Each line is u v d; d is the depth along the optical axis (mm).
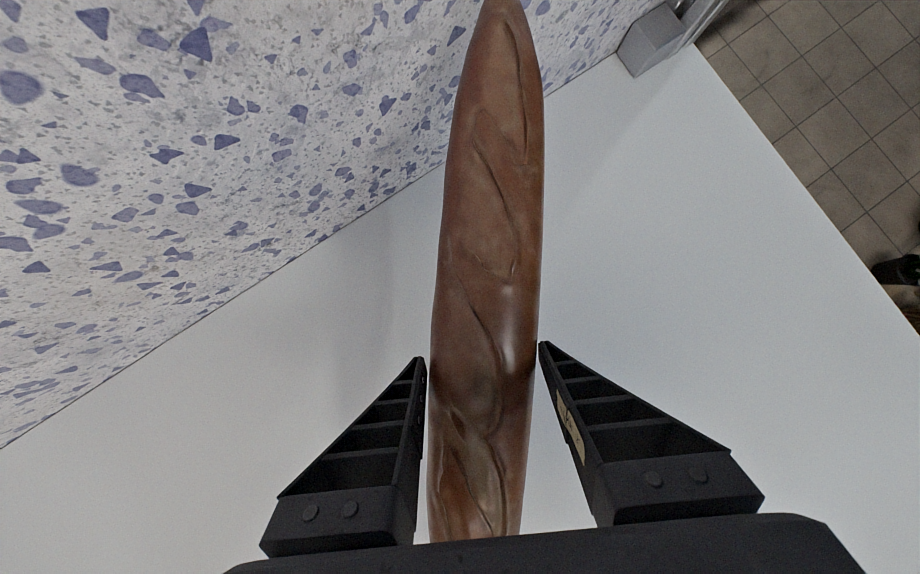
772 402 318
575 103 339
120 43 112
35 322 198
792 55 1198
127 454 307
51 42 102
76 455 307
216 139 163
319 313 320
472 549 73
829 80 1192
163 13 111
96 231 168
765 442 314
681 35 312
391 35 171
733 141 338
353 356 317
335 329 319
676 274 326
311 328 318
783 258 329
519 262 142
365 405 313
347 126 209
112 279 204
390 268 324
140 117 135
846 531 309
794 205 333
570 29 261
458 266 146
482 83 149
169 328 298
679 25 309
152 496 305
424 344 318
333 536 86
